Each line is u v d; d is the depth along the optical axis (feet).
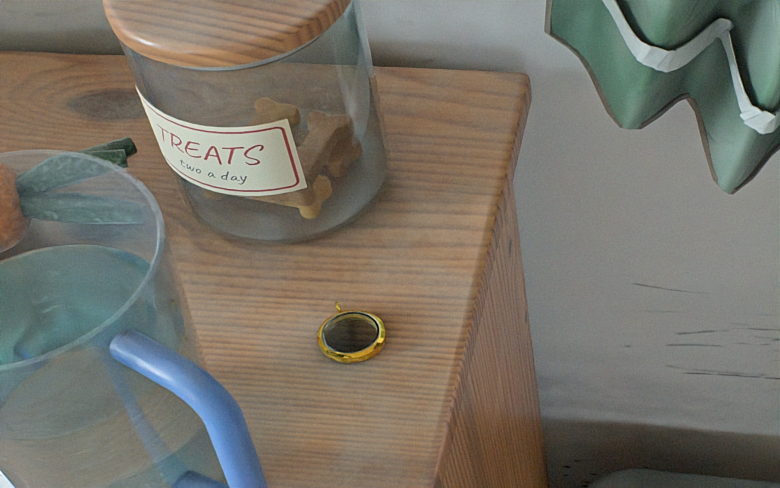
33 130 2.761
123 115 2.761
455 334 2.355
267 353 2.370
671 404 3.679
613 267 3.275
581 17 2.533
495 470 3.055
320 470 2.220
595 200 3.103
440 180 2.571
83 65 2.863
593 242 3.217
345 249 2.493
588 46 2.566
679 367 3.543
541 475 3.756
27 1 2.911
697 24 2.396
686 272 3.246
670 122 2.878
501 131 2.631
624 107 2.505
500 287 2.924
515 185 3.108
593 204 3.114
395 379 2.311
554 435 3.893
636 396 3.677
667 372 3.569
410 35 2.808
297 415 2.288
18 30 2.983
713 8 2.415
